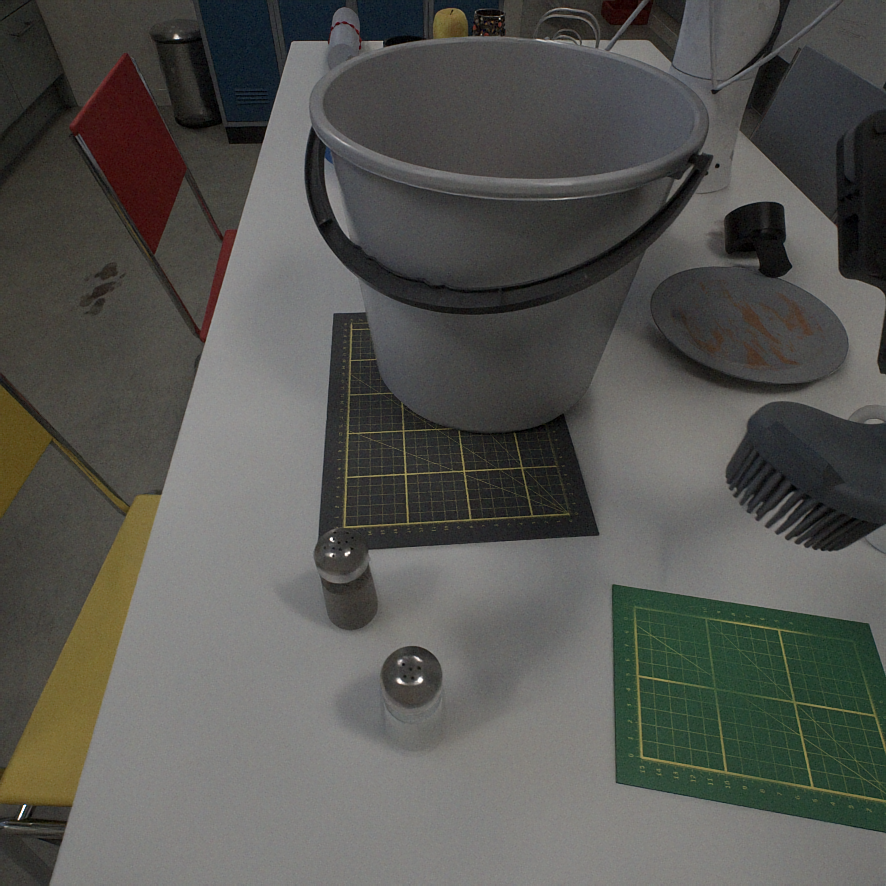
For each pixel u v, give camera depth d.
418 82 0.517
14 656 1.142
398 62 0.498
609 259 0.374
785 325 0.651
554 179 0.338
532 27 3.992
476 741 0.372
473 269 0.392
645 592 0.438
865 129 0.224
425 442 0.531
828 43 2.524
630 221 0.389
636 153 0.500
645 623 0.422
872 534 0.468
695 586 0.445
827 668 0.403
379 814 0.345
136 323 1.821
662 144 0.466
